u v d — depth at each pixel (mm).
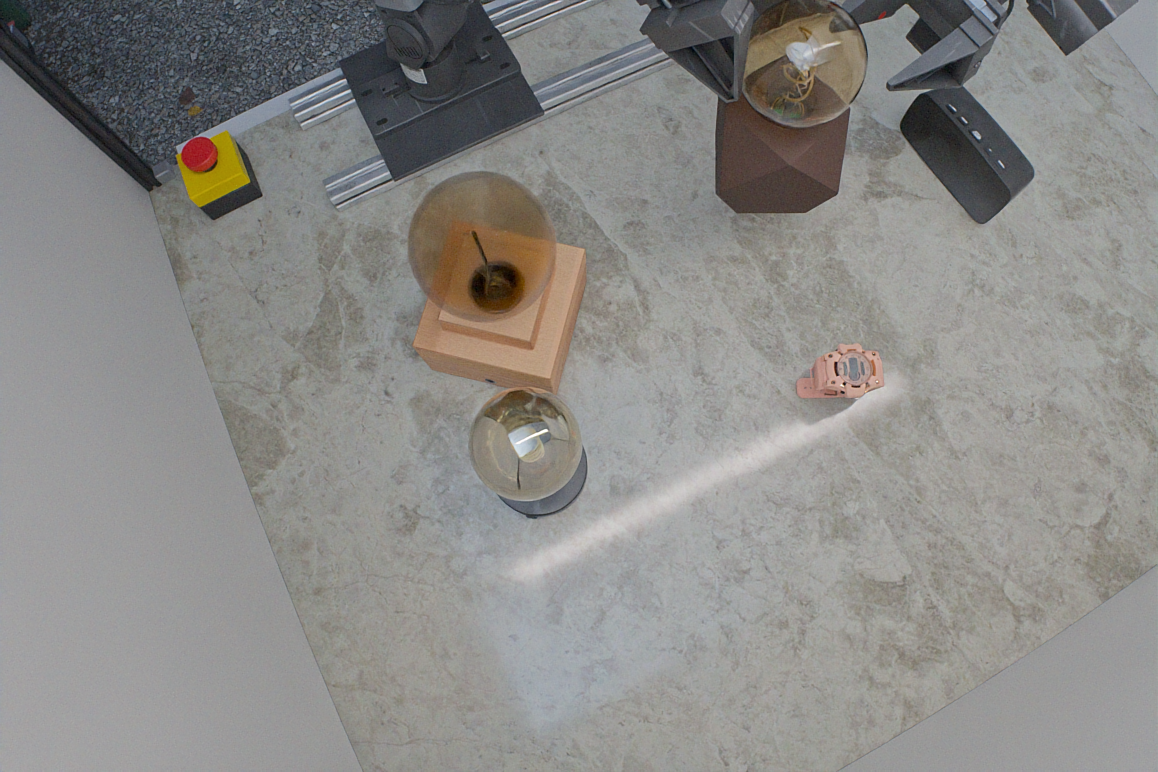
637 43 790
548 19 828
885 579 676
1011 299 740
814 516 692
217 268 771
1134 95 801
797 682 656
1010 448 702
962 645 659
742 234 764
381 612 681
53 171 579
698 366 730
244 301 761
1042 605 665
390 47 680
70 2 1833
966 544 681
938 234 759
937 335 732
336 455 718
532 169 789
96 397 506
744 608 673
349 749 643
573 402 725
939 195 770
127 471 505
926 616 666
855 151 785
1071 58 814
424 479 710
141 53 1770
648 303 748
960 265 750
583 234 768
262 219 784
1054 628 659
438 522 700
